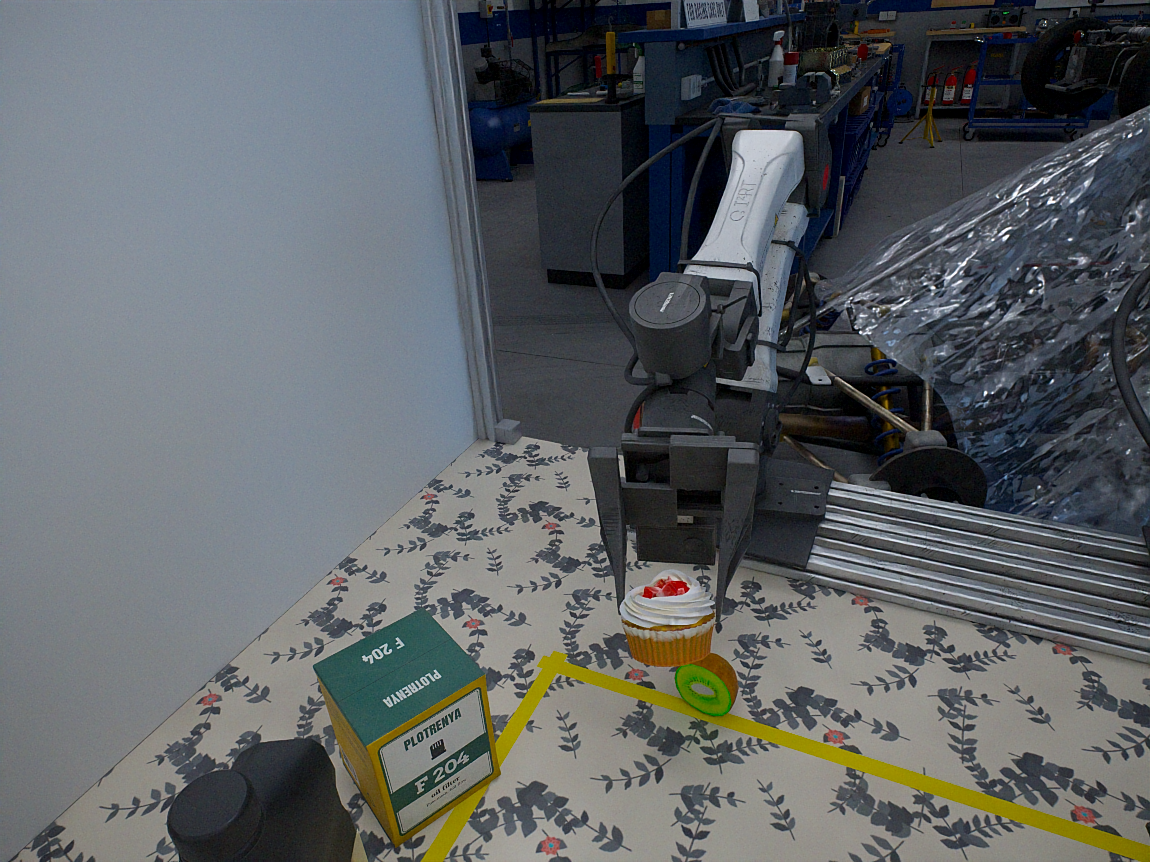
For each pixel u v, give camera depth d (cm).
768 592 79.3
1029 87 507.7
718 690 63.8
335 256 78.4
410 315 91.7
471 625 77.3
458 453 107.1
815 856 54.7
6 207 50.0
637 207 392.1
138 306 59.6
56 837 59.1
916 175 600.6
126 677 64.2
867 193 555.2
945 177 588.7
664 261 363.2
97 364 57.4
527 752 63.7
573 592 80.9
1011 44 825.7
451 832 57.7
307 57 70.7
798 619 75.6
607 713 66.8
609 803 59.2
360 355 84.6
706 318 54.9
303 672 72.9
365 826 58.6
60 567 57.4
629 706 67.3
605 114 354.2
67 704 59.7
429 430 99.5
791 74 361.2
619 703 67.7
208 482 68.6
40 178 51.6
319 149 74.0
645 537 62.2
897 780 59.6
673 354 55.0
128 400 60.1
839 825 56.6
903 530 82.4
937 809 57.3
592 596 80.2
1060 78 504.9
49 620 57.3
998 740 62.3
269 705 69.6
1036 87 505.9
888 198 538.3
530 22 747.7
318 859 40.2
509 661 72.8
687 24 320.7
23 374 52.7
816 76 306.8
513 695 69.1
